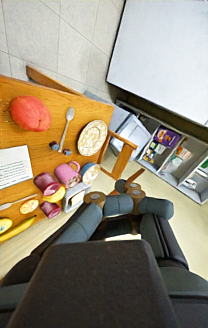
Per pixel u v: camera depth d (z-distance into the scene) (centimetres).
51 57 82.6
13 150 32.6
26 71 76.5
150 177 154.4
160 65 95.4
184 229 102.3
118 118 101.1
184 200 140.5
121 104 166.4
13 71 72.4
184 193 151.1
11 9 59.3
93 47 100.4
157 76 98.9
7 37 63.3
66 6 73.6
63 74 94.7
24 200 47.3
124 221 7.9
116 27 105.5
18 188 41.7
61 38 80.8
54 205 57.6
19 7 60.8
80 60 98.4
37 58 77.3
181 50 85.7
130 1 93.4
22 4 60.9
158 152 170.0
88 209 6.0
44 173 45.9
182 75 89.7
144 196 7.3
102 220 7.1
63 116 38.8
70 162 52.1
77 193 70.0
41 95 30.4
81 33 87.9
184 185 166.5
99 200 6.8
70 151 48.8
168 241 5.1
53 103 33.9
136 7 92.5
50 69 86.2
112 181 117.8
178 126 156.8
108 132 79.4
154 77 100.3
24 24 65.2
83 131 47.5
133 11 94.3
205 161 131.7
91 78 115.9
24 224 52.1
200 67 82.9
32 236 58.8
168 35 87.1
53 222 67.6
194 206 138.2
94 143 61.2
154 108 166.5
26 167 38.8
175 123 157.7
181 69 88.9
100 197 7.1
